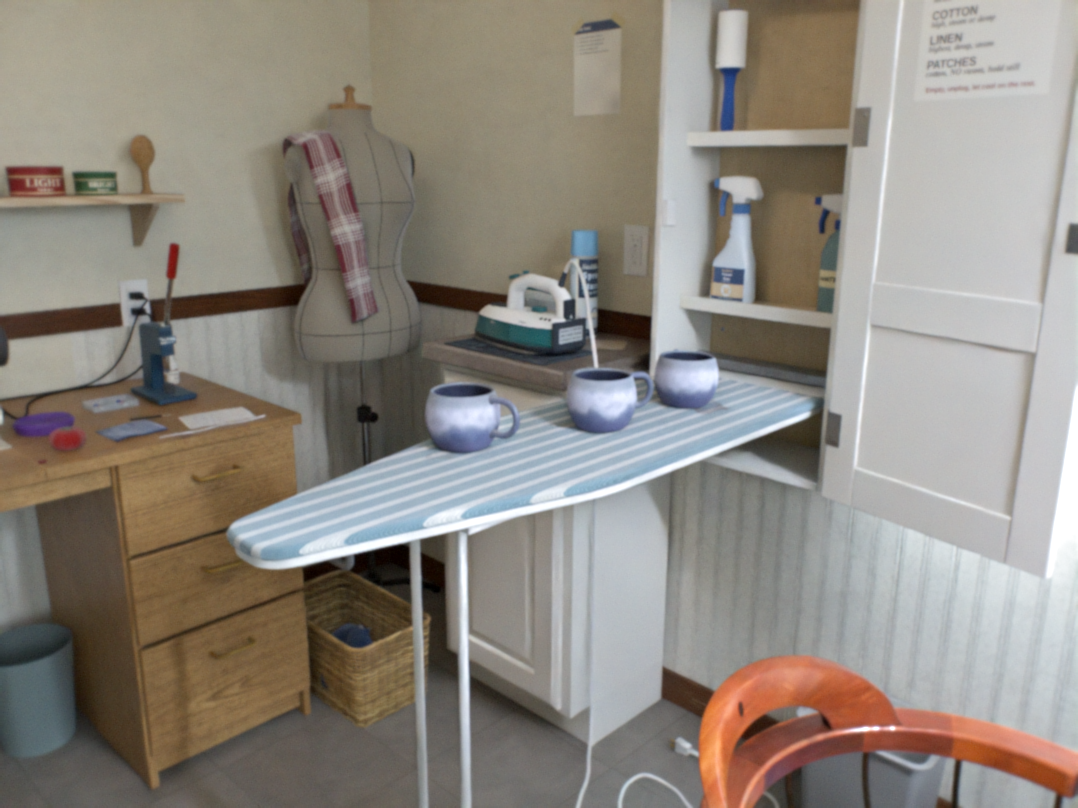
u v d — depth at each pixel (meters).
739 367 1.809
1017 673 1.631
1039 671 1.604
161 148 2.237
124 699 1.932
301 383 2.648
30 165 2.037
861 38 1.424
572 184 2.161
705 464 2.036
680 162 1.764
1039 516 1.275
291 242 2.540
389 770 1.979
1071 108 1.169
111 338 2.235
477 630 2.130
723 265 1.803
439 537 2.803
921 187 1.360
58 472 1.631
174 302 2.319
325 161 2.176
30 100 2.013
